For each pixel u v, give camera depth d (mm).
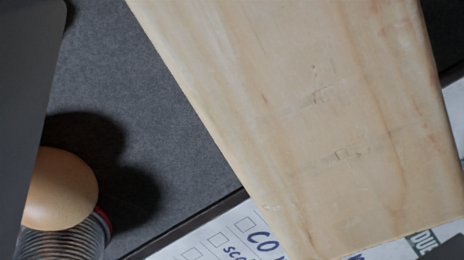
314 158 220
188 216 359
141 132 312
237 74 192
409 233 254
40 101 83
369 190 234
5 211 90
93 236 330
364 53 191
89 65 282
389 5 180
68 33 270
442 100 209
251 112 203
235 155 215
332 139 215
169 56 185
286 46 187
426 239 399
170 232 361
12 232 100
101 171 326
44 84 82
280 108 203
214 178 342
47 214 280
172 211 354
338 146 217
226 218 358
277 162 220
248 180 225
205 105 199
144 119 307
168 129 314
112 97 296
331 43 187
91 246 322
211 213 355
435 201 242
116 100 297
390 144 219
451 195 240
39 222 283
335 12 180
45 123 300
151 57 284
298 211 239
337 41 187
